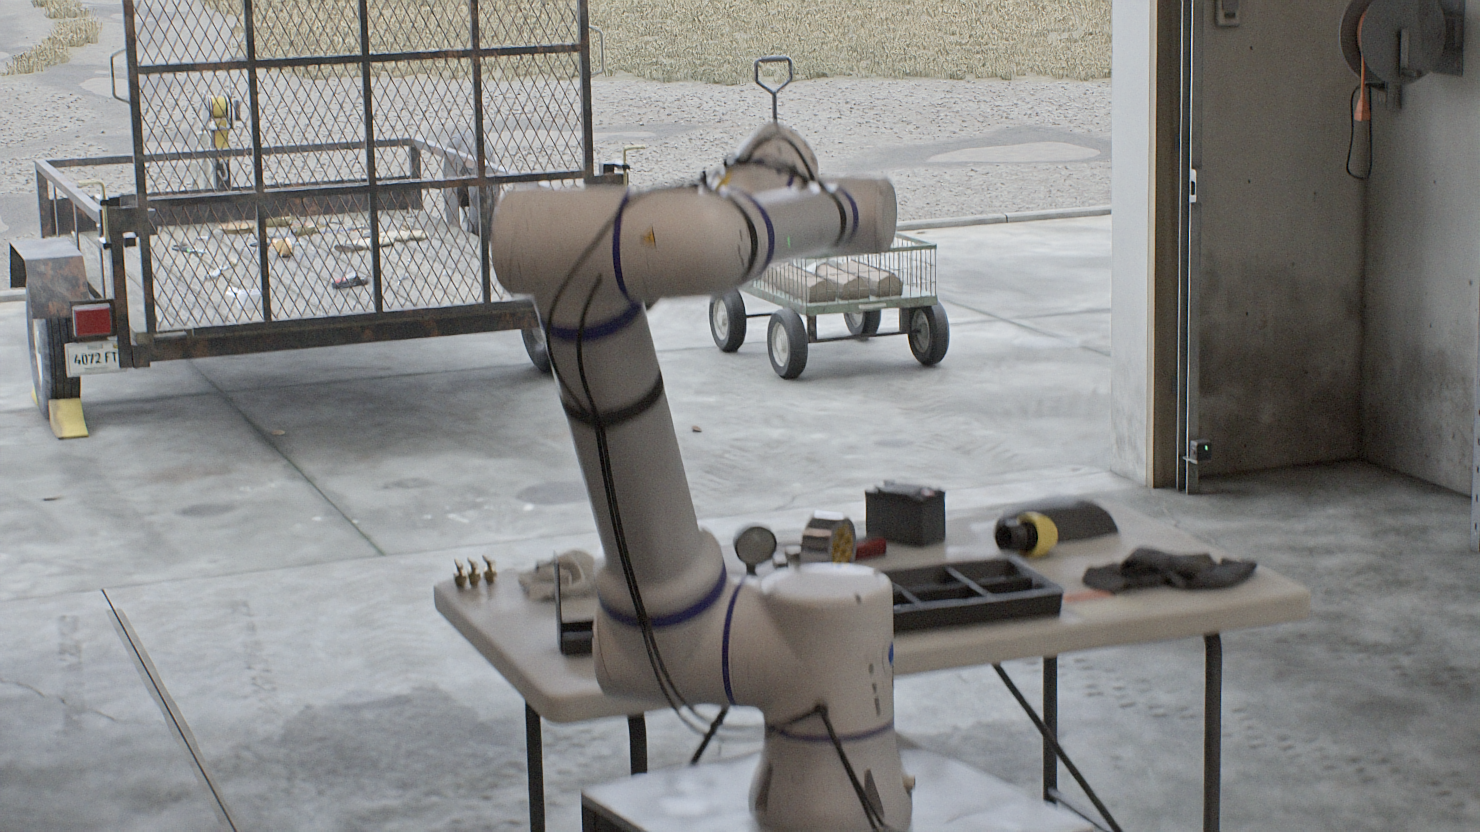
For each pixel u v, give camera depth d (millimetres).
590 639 3640
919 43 25066
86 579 6938
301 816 5160
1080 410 8712
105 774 5430
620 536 2988
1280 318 7711
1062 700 5744
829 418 8690
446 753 5504
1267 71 7542
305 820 5137
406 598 6680
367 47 8060
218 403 9195
